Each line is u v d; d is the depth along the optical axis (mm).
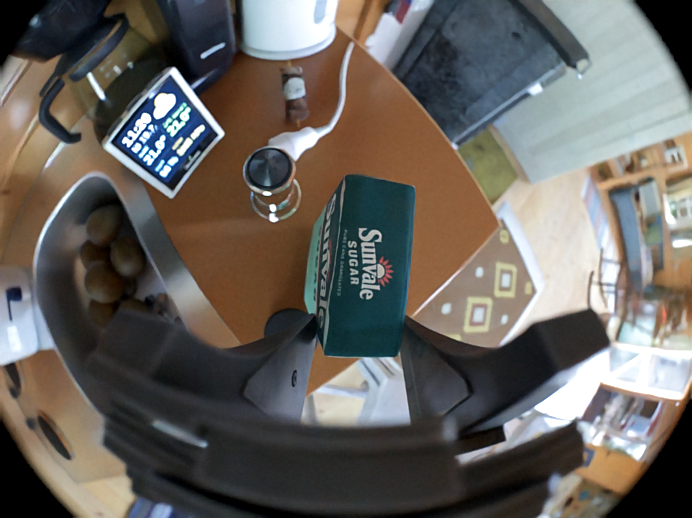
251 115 285
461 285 1318
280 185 195
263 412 61
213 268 264
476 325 1323
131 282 382
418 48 722
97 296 264
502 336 1367
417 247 311
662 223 1231
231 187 274
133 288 363
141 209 249
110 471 162
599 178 1954
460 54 614
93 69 107
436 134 333
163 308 375
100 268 274
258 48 271
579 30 414
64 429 143
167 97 172
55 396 158
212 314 259
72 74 86
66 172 215
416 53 750
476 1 391
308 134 263
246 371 55
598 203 1864
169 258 254
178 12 121
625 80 355
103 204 316
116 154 157
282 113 292
